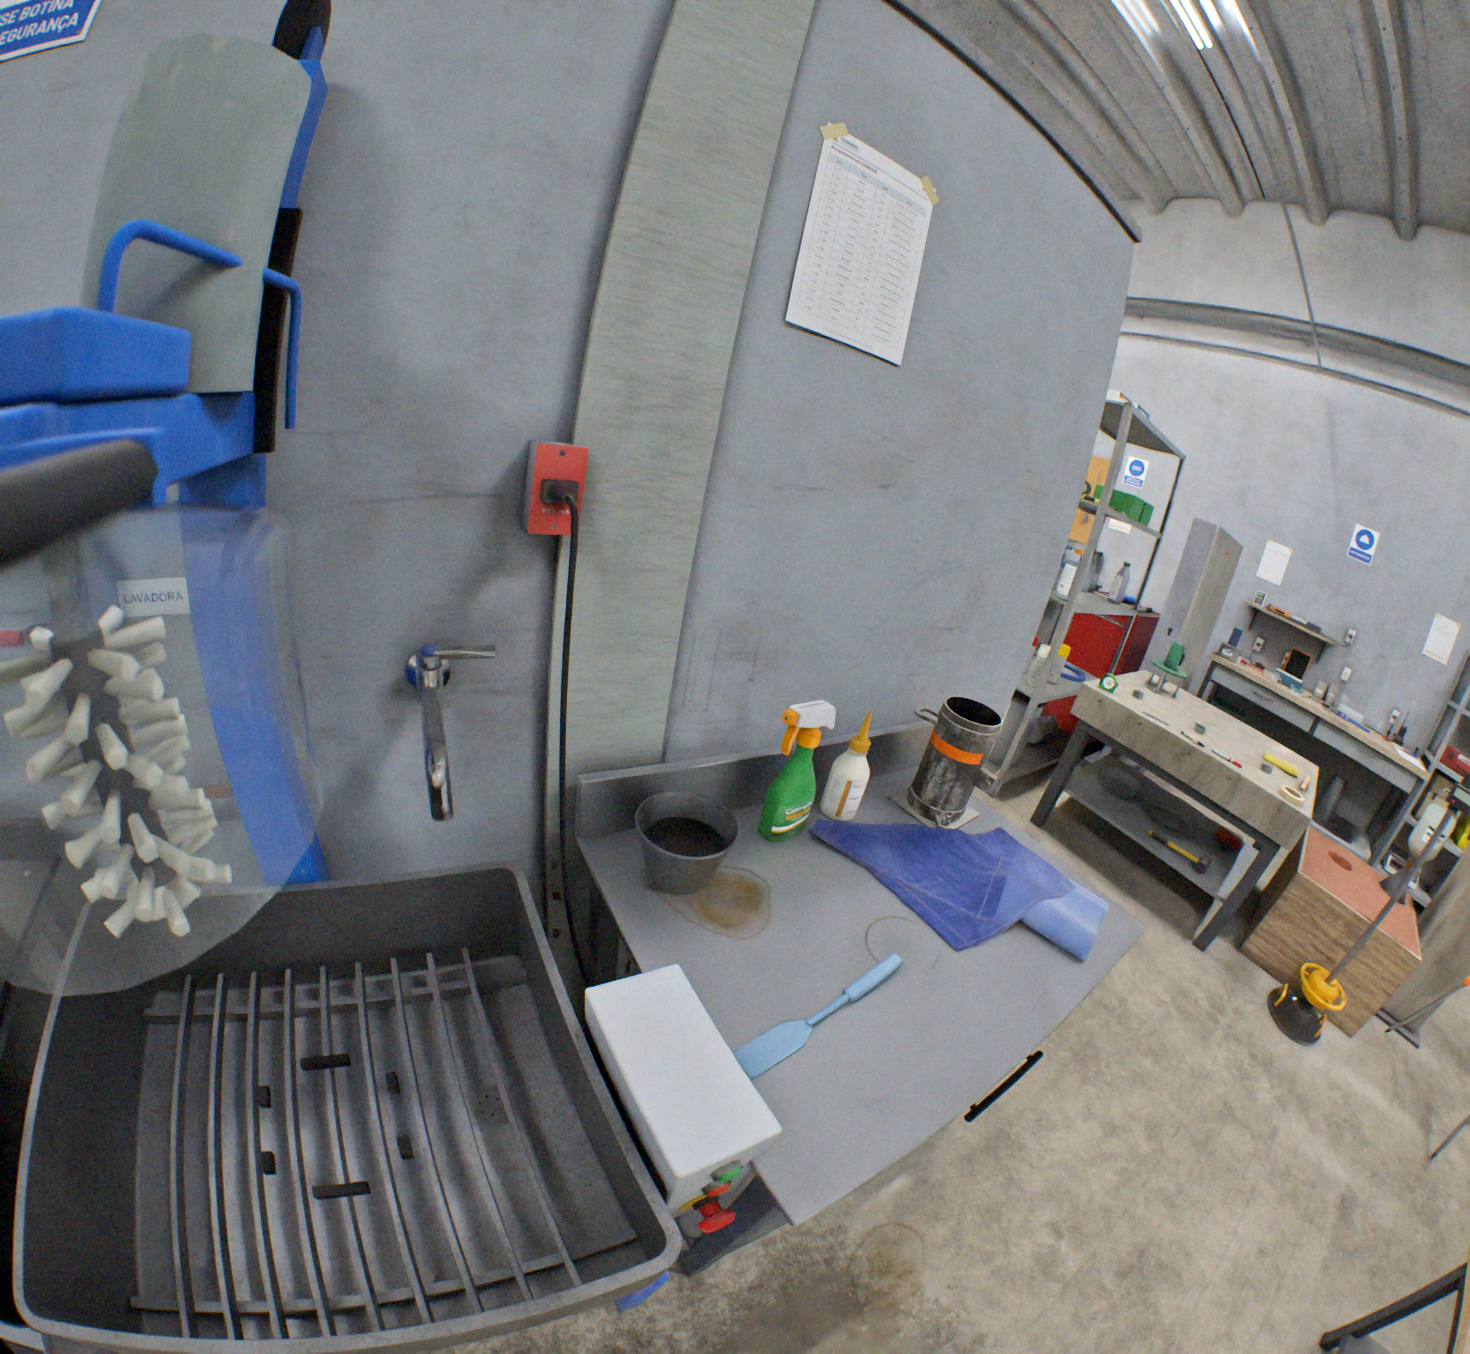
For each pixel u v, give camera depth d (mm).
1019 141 637
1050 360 893
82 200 164
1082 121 2439
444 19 268
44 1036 175
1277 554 2968
